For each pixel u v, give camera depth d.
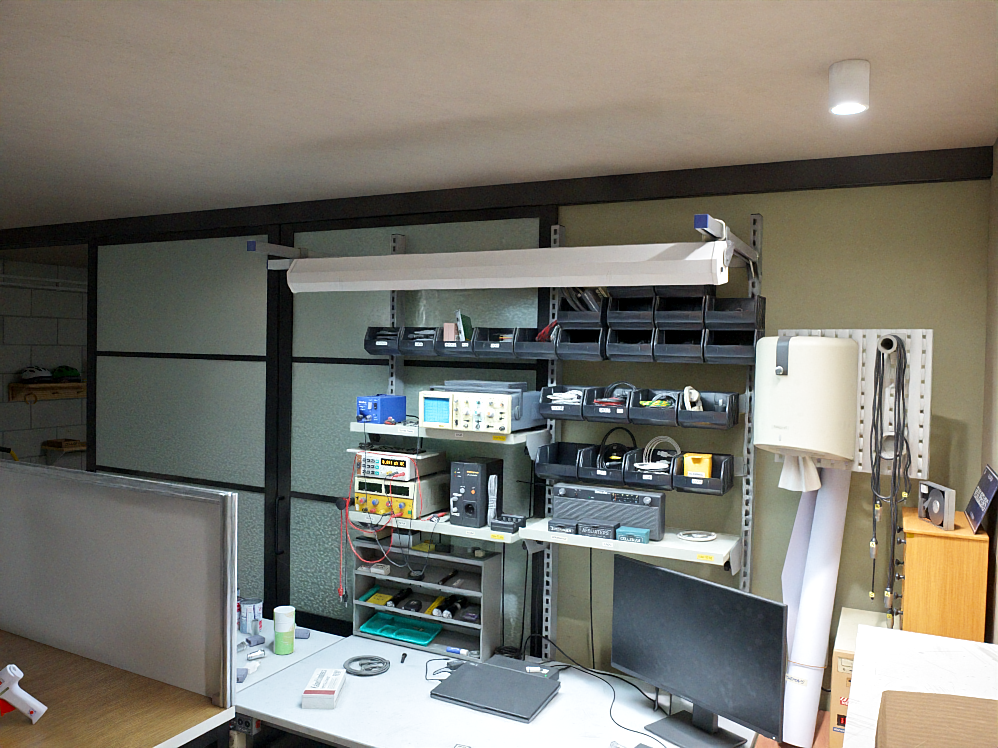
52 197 3.339
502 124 2.143
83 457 6.639
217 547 2.191
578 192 2.792
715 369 2.647
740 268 2.606
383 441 3.011
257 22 1.483
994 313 2.111
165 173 2.835
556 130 2.191
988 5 1.333
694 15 1.415
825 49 1.556
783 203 2.542
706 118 2.044
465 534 2.614
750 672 2.074
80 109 2.056
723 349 2.319
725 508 2.638
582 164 2.588
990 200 2.260
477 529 2.593
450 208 3.028
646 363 2.754
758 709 2.053
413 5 1.399
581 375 2.864
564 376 2.894
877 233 2.418
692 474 2.412
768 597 2.578
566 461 2.750
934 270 2.349
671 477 2.410
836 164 2.410
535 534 2.499
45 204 3.515
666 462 2.573
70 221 4.012
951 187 2.325
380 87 1.852
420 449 2.841
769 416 2.142
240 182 2.977
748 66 1.663
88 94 1.929
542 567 2.887
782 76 1.717
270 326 3.461
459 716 2.372
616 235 2.797
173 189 3.132
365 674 2.641
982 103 1.855
